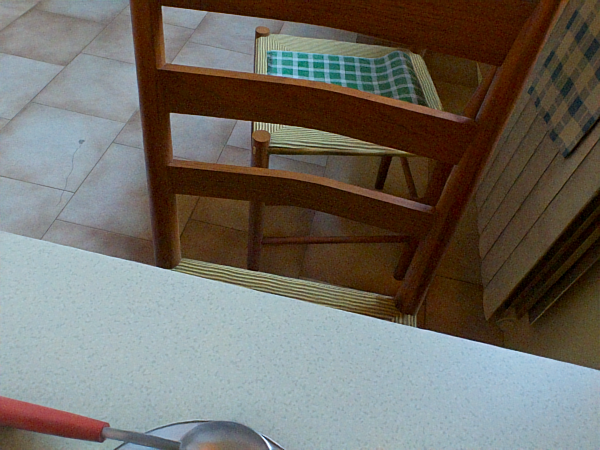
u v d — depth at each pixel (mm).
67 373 231
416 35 415
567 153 776
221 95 472
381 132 481
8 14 1856
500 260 975
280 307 268
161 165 523
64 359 235
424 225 540
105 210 1273
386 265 1258
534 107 976
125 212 1276
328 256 1256
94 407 222
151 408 225
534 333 1009
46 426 201
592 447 236
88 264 273
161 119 488
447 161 486
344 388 242
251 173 534
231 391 234
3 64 1643
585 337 829
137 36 429
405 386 246
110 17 1928
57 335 243
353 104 466
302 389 239
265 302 269
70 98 1564
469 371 256
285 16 423
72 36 1806
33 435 212
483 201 1167
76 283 264
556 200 795
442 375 253
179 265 644
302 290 640
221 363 243
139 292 265
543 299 938
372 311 632
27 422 202
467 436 233
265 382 239
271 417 228
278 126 866
